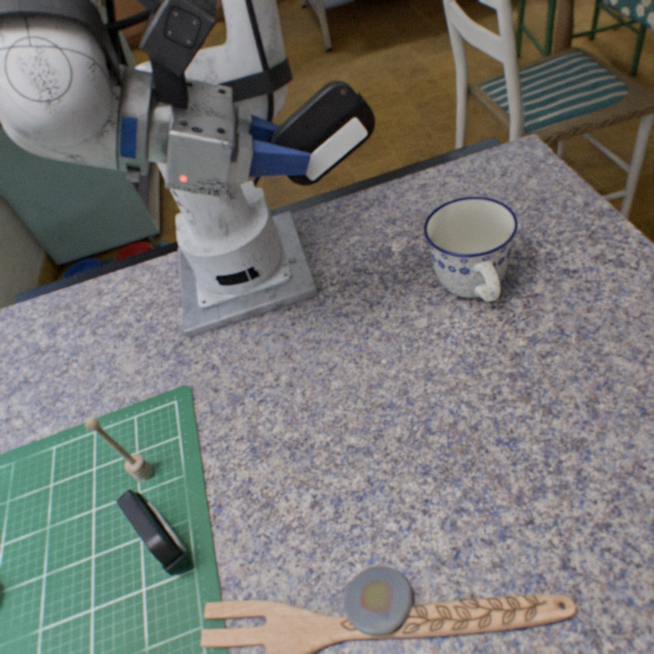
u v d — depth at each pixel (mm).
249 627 459
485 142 854
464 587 444
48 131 347
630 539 441
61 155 400
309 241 782
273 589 476
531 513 471
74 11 328
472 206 627
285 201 2302
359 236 765
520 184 764
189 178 408
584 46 2616
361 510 505
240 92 523
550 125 1456
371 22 3375
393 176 847
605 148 1699
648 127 1480
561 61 1640
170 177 405
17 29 325
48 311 806
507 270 663
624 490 467
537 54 2663
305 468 546
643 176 1926
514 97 1338
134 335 731
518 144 827
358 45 3191
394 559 470
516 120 1386
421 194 798
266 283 711
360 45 3184
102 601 499
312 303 698
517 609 413
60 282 853
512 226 586
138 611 486
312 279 706
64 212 2138
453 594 443
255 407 609
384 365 609
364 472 529
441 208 625
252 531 514
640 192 1877
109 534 542
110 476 587
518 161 799
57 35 331
